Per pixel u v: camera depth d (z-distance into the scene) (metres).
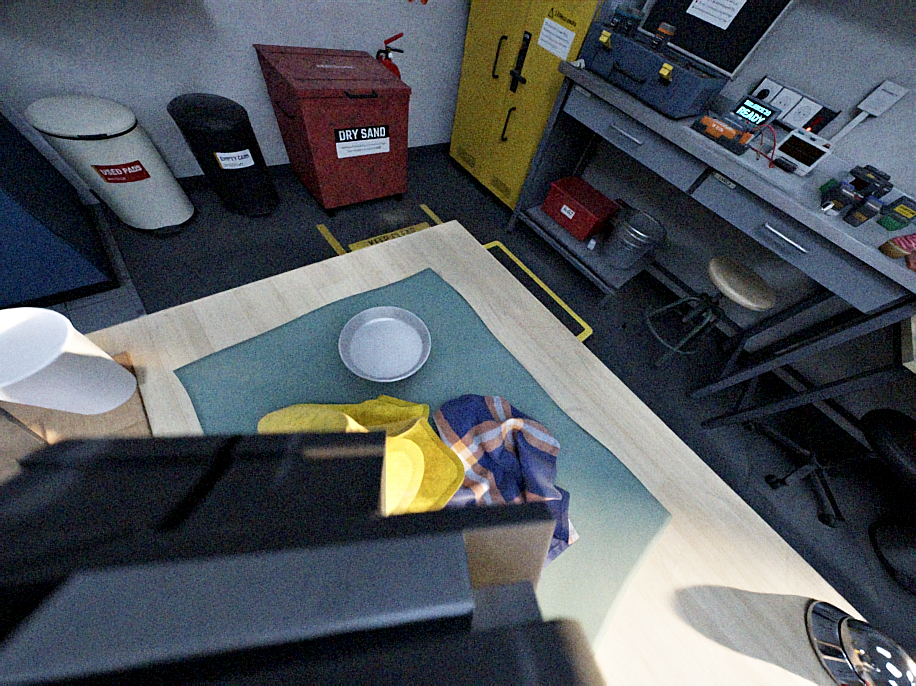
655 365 1.612
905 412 1.419
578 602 0.261
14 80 1.009
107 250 1.244
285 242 1.495
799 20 1.146
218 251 1.371
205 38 1.204
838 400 1.584
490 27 1.537
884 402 1.457
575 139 1.793
